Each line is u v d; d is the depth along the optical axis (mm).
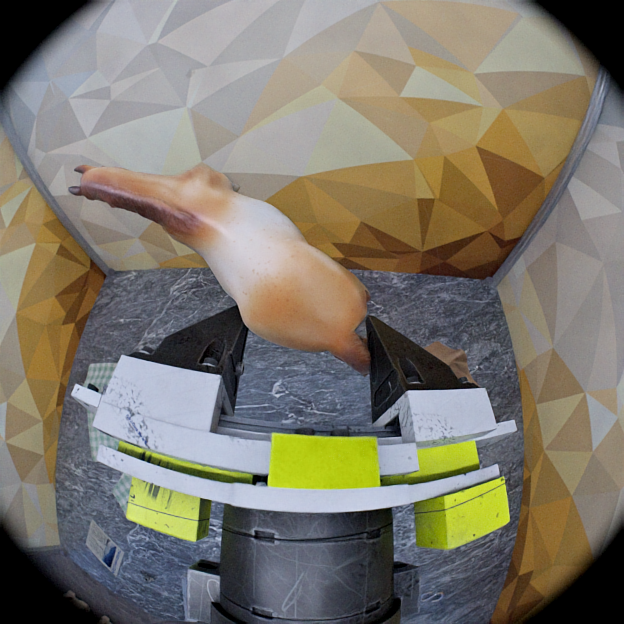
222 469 62
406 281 587
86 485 331
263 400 465
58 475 323
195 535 55
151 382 71
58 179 322
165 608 177
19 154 193
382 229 486
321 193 424
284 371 493
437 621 155
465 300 553
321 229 504
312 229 505
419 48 173
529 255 419
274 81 244
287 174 392
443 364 106
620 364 153
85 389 69
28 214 298
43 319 397
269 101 273
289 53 204
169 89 232
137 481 62
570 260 286
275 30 171
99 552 228
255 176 397
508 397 423
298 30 172
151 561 257
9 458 177
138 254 595
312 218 479
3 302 253
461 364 468
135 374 71
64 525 237
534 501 252
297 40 186
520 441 367
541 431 318
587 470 156
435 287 575
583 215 231
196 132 311
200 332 102
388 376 106
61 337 465
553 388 315
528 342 421
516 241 440
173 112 270
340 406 454
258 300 104
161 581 229
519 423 389
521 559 182
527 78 143
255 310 106
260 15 147
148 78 203
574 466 192
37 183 290
